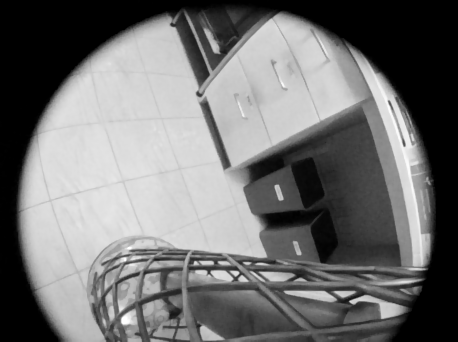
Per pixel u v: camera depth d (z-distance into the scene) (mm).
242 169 1290
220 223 1105
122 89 853
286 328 245
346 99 570
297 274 350
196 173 1054
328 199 1326
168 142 975
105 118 790
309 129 744
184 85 1092
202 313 428
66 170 673
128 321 584
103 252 625
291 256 1129
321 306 239
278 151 1087
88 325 638
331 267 215
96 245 709
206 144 1129
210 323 400
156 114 953
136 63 913
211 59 1000
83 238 683
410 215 519
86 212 703
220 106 998
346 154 1114
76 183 692
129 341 718
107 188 765
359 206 1153
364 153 1034
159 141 944
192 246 972
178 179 980
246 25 1279
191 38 1189
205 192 1072
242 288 181
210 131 1164
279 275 1279
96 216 724
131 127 862
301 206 961
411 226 524
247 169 1322
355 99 549
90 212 712
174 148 992
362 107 623
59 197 648
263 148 889
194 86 1140
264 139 868
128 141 846
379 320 88
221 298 374
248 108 873
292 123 744
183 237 948
